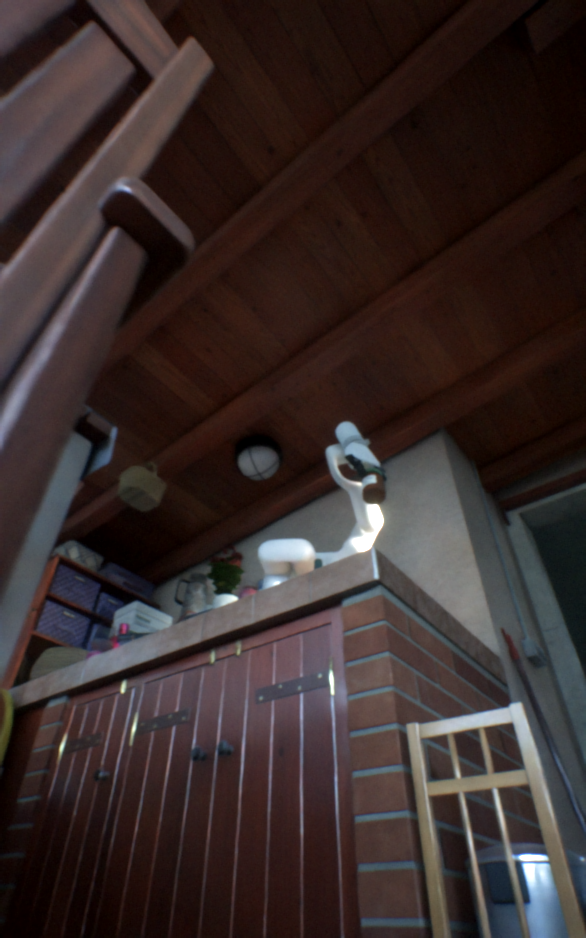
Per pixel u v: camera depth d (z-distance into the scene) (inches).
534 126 69.05
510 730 62.16
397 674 44.40
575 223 78.28
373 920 34.81
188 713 57.19
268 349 91.27
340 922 36.59
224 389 96.89
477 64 64.05
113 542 127.56
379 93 62.06
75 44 14.85
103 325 10.64
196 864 46.42
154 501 98.66
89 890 52.63
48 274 11.13
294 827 42.49
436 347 92.57
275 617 55.04
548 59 64.01
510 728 62.46
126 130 14.18
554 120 68.64
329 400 99.82
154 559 133.22
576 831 66.04
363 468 62.76
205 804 49.32
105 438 26.59
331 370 94.99
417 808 36.49
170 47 17.92
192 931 43.23
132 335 82.97
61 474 24.43
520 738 34.79
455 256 77.14
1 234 75.64
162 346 89.89
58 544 119.62
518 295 86.16
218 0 58.88
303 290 83.92
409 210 75.87
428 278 78.58
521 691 71.95
